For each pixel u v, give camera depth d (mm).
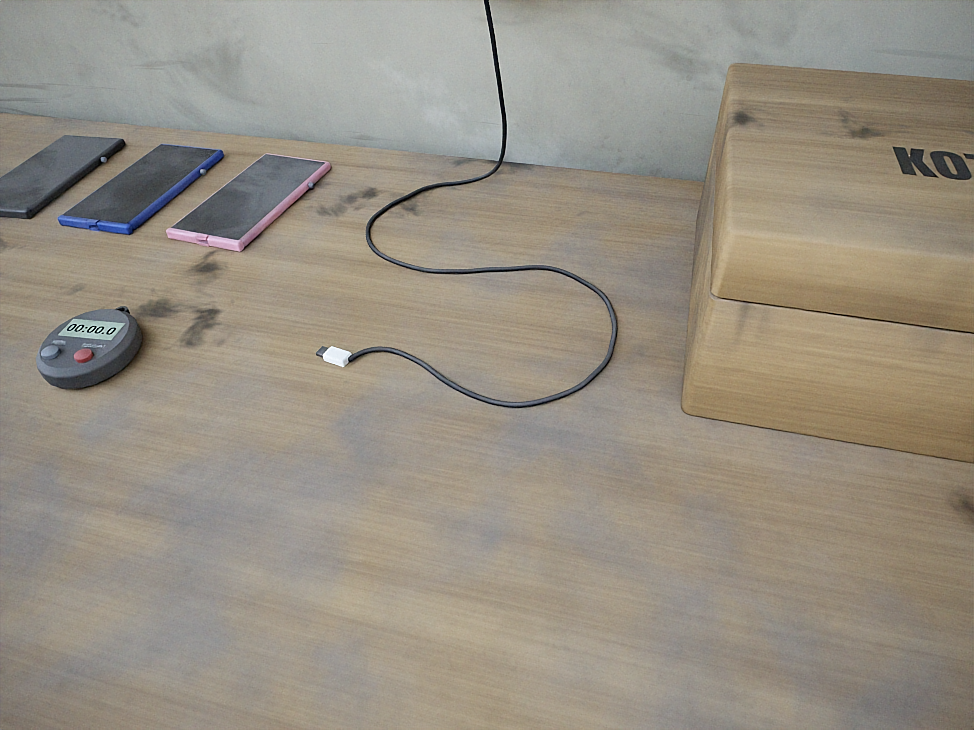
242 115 743
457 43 630
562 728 281
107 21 708
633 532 350
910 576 328
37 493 376
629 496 367
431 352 457
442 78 657
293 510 365
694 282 472
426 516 360
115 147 694
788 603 320
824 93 441
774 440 394
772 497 364
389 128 707
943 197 339
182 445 401
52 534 356
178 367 452
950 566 332
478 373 441
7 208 600
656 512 359
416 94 674
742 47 570
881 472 375
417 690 294
